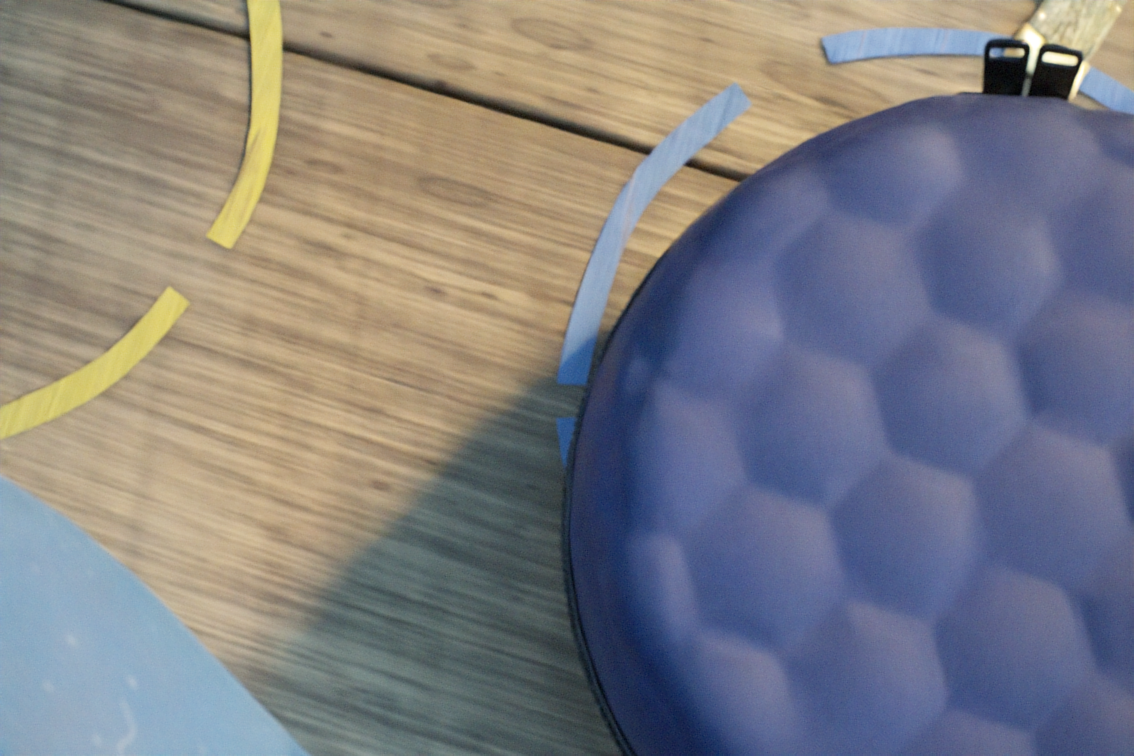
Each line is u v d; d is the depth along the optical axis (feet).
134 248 1.435
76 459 1.402
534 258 1.432
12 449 1.404
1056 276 1.166
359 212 1.440
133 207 1.442
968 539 1.128
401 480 1.399
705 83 1.460
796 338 1.158
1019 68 1.289
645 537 1.133
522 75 1.462
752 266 1.168
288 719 1.364
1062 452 1.140
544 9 1.473
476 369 1.415
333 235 1.436
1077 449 1.142
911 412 1.144
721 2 1.474
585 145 1.450
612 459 1.162
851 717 1.101
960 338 1.157
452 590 1.383
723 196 1.292
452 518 1.393
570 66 1.463
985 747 1.098
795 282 1.164
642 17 1.471
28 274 1.431
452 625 1.377
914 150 1.180
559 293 1.427
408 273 1.430
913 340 1.158
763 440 1.140
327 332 1.421
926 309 1.163
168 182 1.446
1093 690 1.108
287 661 1.372
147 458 1.402
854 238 1.169
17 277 1.431
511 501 1.396
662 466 1.134
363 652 1.374
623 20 1.471
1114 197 1.174
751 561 1.120
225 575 1.385
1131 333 1.156
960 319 1.161
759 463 1.138
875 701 1.102
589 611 1.195
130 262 1.433
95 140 1.453
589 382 1.285
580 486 1.210
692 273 1.172
